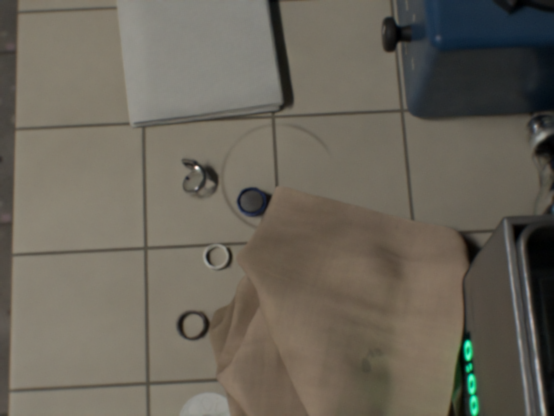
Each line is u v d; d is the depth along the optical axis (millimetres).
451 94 776
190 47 824
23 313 776
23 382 761
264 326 754
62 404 756
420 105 794
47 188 806
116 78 833
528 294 584
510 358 602
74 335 772
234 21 831
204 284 783
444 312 740
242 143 817
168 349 769
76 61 838
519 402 586
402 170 811
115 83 832
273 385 743
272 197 801
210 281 784
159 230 796
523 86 769
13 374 763
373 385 736
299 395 739
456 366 742
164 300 780
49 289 782
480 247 792
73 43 843
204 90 814
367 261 761
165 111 809
